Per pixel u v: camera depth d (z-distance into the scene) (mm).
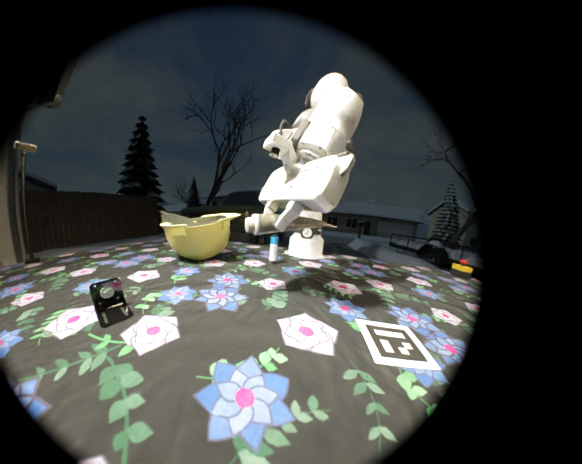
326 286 332
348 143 269
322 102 192
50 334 136
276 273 418
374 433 61
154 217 5832
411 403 70
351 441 62
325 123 184
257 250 740
